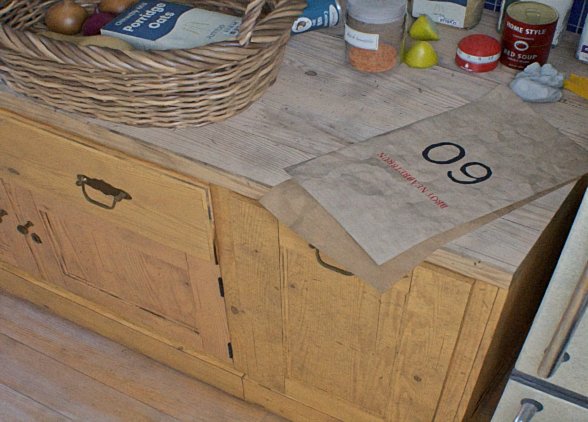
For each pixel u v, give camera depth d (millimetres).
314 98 1425
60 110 1410
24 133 1532
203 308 1747
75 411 1949
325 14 1523
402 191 1261
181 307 1818
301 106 1409
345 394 1707
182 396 1979
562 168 1293
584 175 1315
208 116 1355
